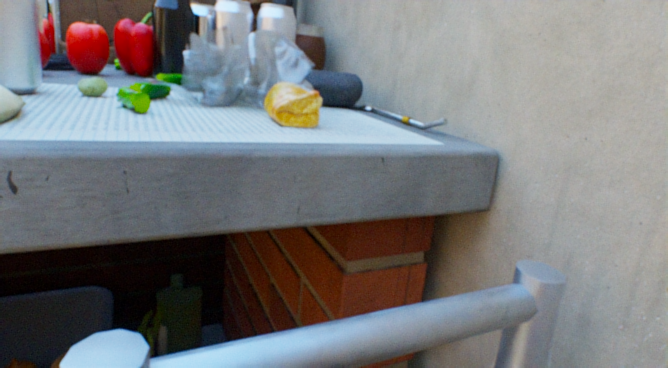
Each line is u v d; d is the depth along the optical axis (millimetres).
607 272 337
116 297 980
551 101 377
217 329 1032
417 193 384
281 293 640
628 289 323
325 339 213
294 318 590
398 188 373
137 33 658
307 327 221
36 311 830
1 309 803
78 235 266
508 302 270
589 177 348
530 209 402
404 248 463
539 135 389
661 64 299
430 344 244
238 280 891
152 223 285
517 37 408
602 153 337
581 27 350
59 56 692
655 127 303
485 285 455
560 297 282
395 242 455
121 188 270
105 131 302
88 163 258
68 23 862
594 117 342
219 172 296
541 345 287
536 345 288
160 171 278
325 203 343
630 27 316
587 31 345
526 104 401
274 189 319
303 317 551
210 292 1084
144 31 662
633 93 316
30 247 256
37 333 836
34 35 404
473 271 470
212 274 1074
